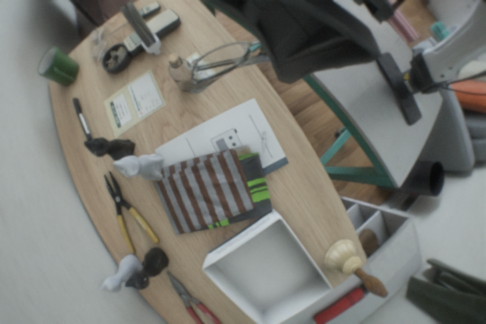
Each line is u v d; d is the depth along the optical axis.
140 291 0.329
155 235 0.327
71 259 0.235
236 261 0.329
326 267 0.326
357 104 0.334
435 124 0.682
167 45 0.341
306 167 0.336
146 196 0.334
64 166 0.339
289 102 1.105
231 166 0.319
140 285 0.218
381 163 0.344
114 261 0.342
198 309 0.329
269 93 0.339
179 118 0.337
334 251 0.319
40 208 0.222
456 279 0.226
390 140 0.333
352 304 0.415
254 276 0.328
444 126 0.619
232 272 0.328
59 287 0.174
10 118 0.198
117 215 0.333
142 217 0.331
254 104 0.336
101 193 0.334
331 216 0.334
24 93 0.250
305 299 0.290
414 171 0.729
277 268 0.328
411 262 0.468
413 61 0.233
